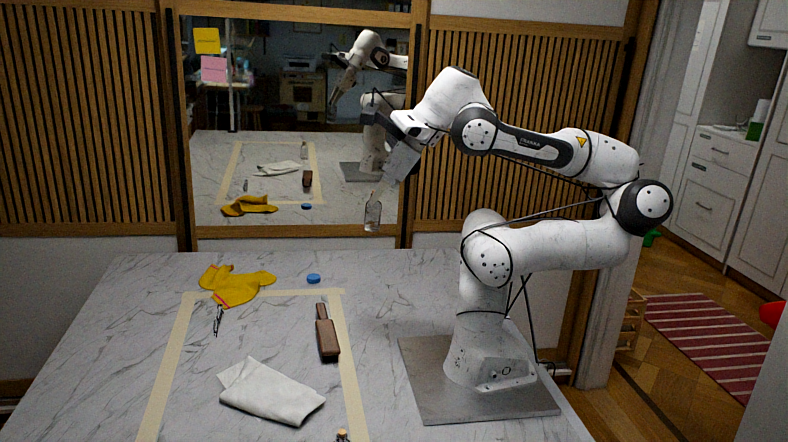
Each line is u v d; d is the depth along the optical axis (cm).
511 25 191.7
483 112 112.0
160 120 182.6
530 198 219.7
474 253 112.5
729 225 370.7
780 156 331.7
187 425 113.4
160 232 196.8
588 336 242.8
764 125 342.5
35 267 194.0
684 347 290.0
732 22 374.4
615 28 199.0
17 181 181.9
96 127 179.7
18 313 199.3
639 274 371.1
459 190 212.4
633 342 282.8
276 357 136.6
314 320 153.3
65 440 107.6
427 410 119.8
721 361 280.2
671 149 425.8
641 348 287.7
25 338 203.4
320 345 136.4
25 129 176.2
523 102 204.4
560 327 248.2
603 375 252.4
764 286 344.4
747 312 331.5
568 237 116.3
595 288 236.8
